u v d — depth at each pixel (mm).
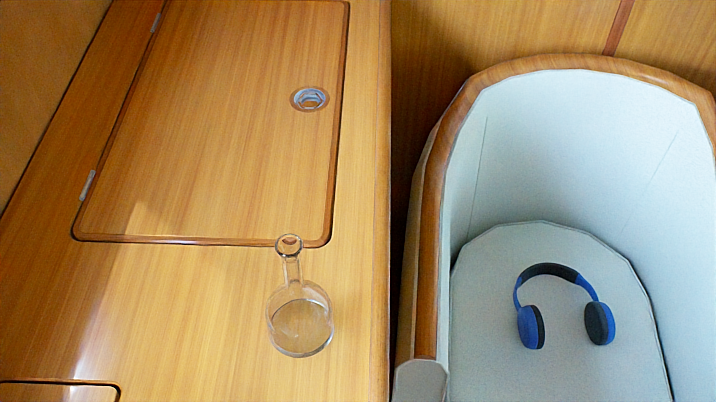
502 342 1146
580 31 1131
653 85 1094
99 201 756
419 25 1134
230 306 663
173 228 730
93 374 614
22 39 780
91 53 943
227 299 668
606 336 1095
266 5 1025
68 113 857
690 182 1100
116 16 1005
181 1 1032
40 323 650
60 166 794
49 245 714
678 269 1147
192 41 962
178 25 989
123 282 682
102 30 981
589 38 1141
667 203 1166
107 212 745
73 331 644
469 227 1340
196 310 660
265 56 938
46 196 762
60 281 683
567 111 1166
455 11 1108
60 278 686
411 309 978
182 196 761
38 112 821
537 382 1104
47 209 748
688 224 1122
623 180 1226
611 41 1140
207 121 847
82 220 738
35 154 807
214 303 665
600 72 1117
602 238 1348
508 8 1100
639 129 1141
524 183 1305
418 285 989
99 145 818
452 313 1204
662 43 1144
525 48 1164
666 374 1126
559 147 1233
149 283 681
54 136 829
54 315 656
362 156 804
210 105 867
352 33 975
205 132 833
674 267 1163
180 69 918
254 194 763
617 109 1137
